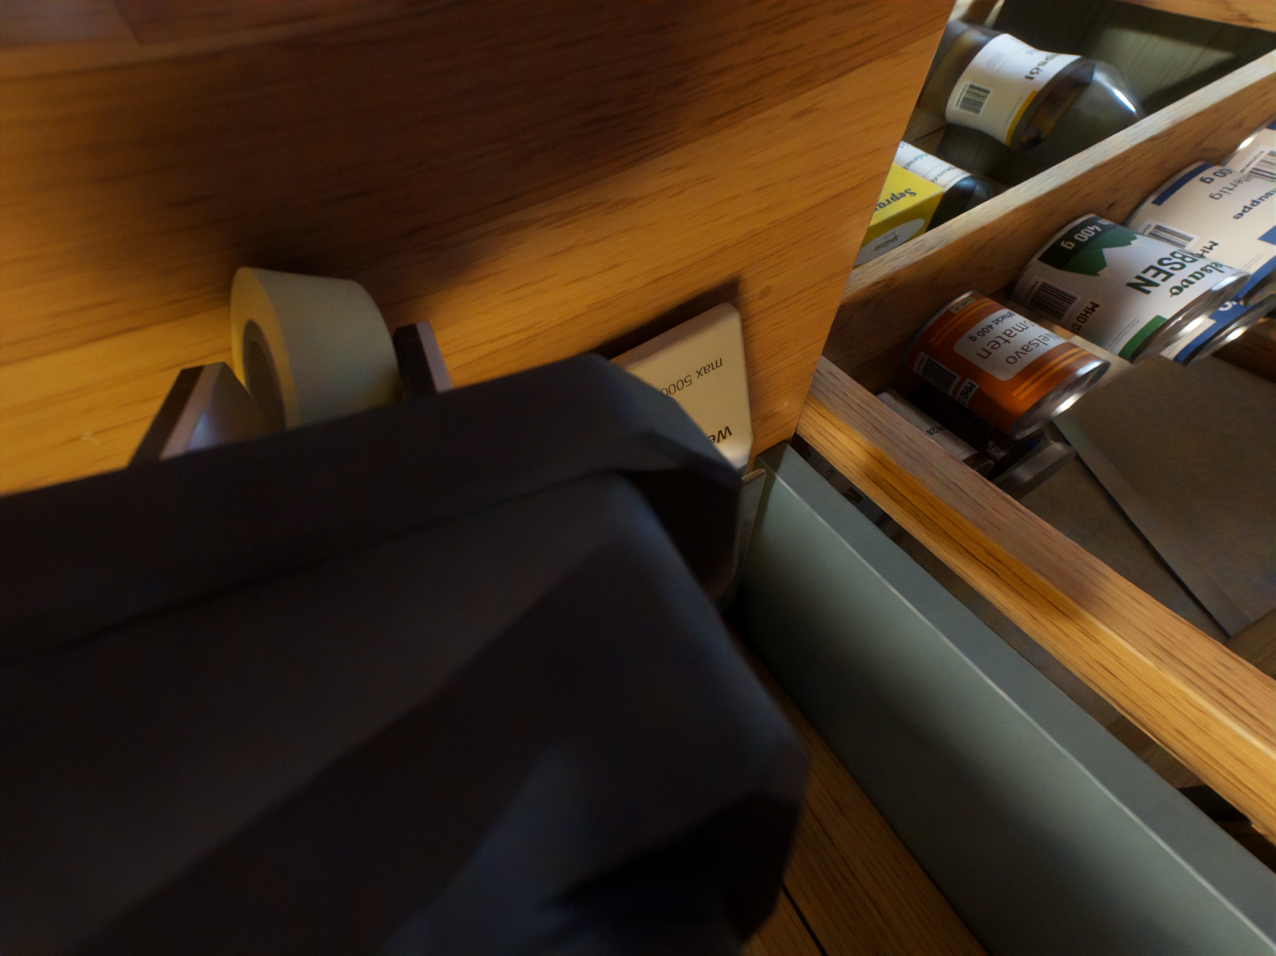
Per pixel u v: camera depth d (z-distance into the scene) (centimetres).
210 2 11.8
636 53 15.2
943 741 34.9
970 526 30.3
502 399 8.0
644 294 21.1
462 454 7.2
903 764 40.6
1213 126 53.2
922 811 41.7
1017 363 47.1
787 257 24.2
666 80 16.1
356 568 6.3
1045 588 28.5
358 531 6.5
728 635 5.8
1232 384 73.3
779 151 20.0
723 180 19.5
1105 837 28.0
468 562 6.2
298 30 11.8
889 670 35.9
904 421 34.2
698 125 17.6
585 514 6.6
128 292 13.1
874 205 25.1
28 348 13.1
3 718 5.5
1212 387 73.2
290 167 13.0
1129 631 27.1
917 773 39.5
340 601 6.0
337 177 13.5
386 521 6.6
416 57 12.8
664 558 6.1
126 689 5.5
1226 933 25.5
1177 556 60.8
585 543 6.3
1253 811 26.5
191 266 13.3
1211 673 26.2
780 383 31.8
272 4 11.8
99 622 6.0
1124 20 81.0
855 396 35.5
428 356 12.0
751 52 17.0
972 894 41.6
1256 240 53.1
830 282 27.3
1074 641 28.8
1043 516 64.3
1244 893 24.9
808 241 24.3
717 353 22.4
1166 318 47.7
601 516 6.6
